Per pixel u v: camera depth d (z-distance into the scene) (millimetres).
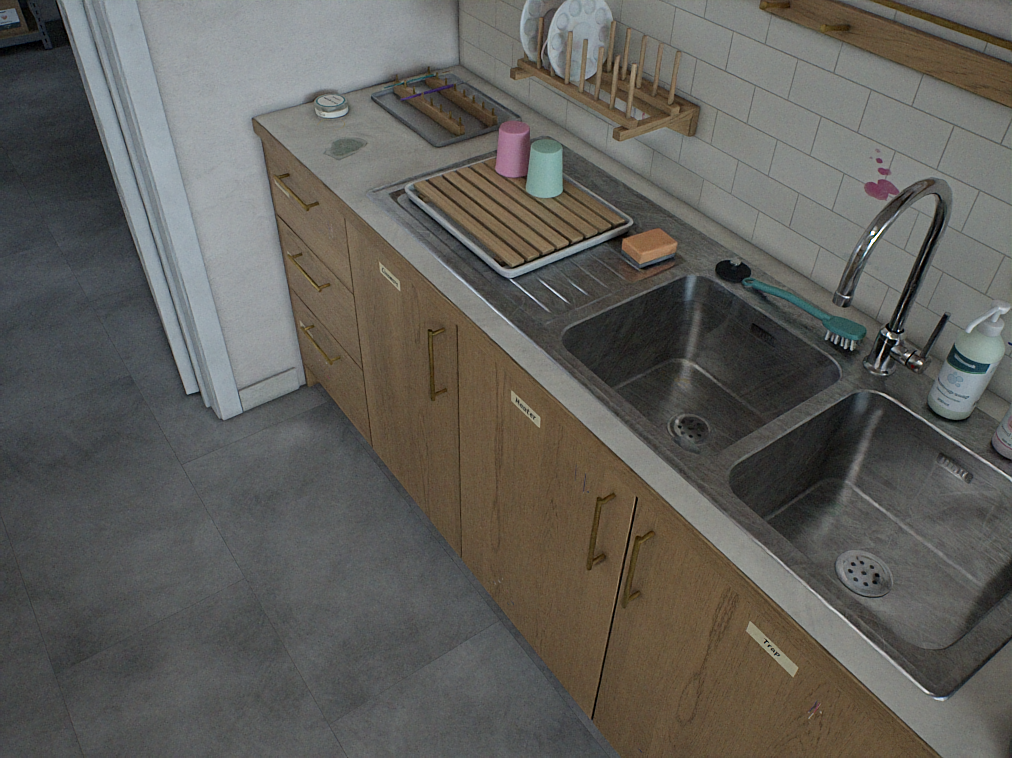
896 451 1382
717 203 1723
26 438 2468
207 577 2130
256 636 2011
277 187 2142
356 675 1943
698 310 1646
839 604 1066
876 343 1378
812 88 1436
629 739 1641
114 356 2747
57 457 2416
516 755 1815
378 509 2304
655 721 1515
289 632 2021
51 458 2413
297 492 2342
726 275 1588
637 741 1613
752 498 1350
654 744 1555
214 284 2268
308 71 2080
